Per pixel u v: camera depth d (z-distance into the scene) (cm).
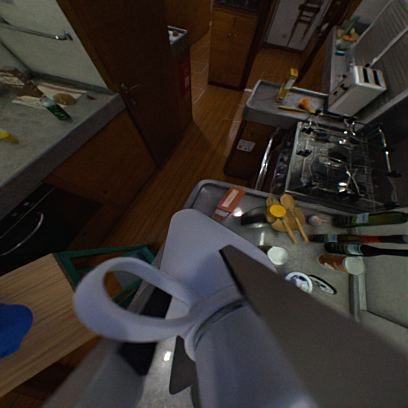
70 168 75.6
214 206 59.8
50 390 82.4
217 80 247.4
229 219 57.9
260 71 295.5
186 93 166.3
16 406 78.2
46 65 77.0
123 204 134.1
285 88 87.3
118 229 138.9
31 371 34.0
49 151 63.0
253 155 129.7
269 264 7.4
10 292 39.7
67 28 58.6
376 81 77.6
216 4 169.8
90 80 79.2
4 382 32.9
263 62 313.5
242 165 149.3
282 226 57.7
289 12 294.2
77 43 63.0
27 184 60.6
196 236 9.2
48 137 67.3
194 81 258.6
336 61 132.1
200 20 310.1
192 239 8.9
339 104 84.2
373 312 44.6
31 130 68.1
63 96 74.4
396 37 85.0
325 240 49.2
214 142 199.0
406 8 88.5
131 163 120.2
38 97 70.6
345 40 137.9
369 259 51.4
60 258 45.8
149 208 150.6
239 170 160.1
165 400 36.1
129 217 144.7
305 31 307.6
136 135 111.8
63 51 67.8
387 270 45.6
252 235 56.0
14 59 76.2
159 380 37.4
